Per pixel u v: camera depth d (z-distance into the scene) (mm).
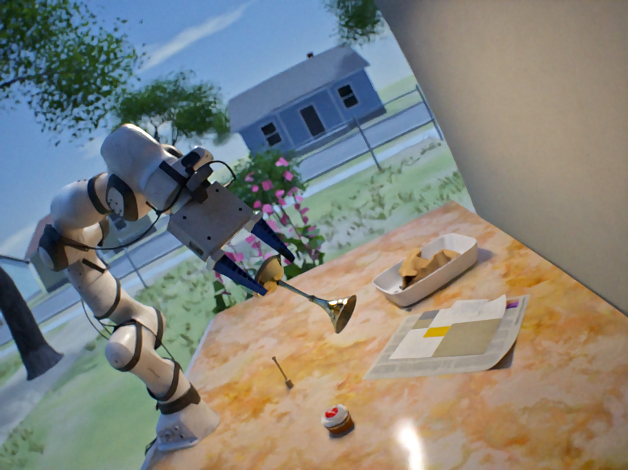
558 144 1306
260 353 1624
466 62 1742
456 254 1505
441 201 5580
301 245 3390
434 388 978
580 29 866
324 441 984
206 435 1226
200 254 743
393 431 908
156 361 1181
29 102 6662
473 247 1417
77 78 6403
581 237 1428
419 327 1266
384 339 1304
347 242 5665
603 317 857
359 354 1293
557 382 775
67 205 941
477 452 728
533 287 1137
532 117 1405
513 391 828
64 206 948
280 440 1063
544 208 1679
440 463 751
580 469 557
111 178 784
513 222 2181
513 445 695
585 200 1283
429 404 934
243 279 737
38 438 4029
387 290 1581
